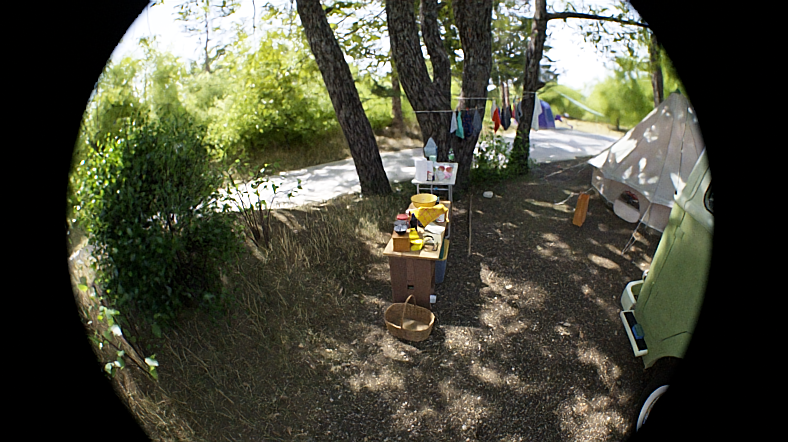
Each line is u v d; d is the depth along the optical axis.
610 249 2.264
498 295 2.007
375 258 2.607
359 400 1.282
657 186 2.183
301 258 2.154
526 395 1.140
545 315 1.694
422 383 1.367
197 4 2.168
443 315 1.895
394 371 1.473
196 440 0.690
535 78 4.120
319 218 2.768
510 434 0.929
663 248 0.772
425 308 1.786
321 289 2.043
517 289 2.029
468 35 3.223
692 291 0.474
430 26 3.037
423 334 1.627
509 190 4.176
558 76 8.755
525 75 4.235
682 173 1.836
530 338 1.535
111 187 0.584
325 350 1.616
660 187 2.141
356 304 2.057
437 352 1.582
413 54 3.028
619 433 0.612
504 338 1.591
